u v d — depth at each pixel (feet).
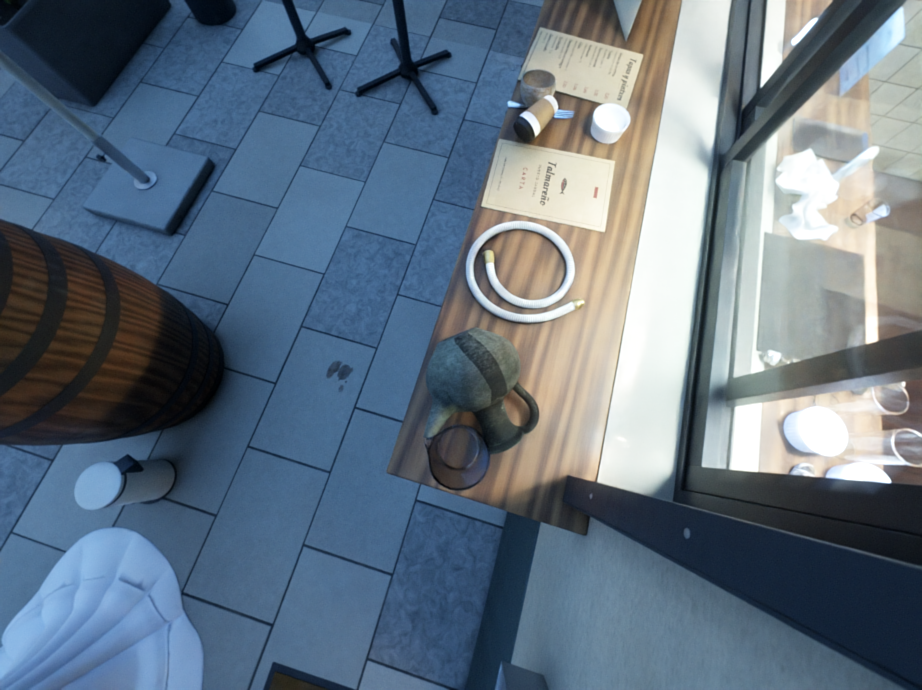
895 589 0.548
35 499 5.252
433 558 5.079
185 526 5.168
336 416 5.623
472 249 2.714
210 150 7.044
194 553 5.072
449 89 7.537
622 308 2.650
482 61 7.769
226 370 5.814
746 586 0.804
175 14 8.096
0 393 3.129
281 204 6.708
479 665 4.187
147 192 6.508
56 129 7.158
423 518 5.223
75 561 4.978
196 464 5.406
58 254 3.529
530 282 2.703
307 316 6.087
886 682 0.676
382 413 5.642
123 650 4.566
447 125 7.267
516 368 2.061
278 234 6.528
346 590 4.960
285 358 5.878
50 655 4.253
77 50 6.818
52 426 3.666
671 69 3.325
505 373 1.983
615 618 1.654
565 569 2.430
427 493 5.319
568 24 3.480
